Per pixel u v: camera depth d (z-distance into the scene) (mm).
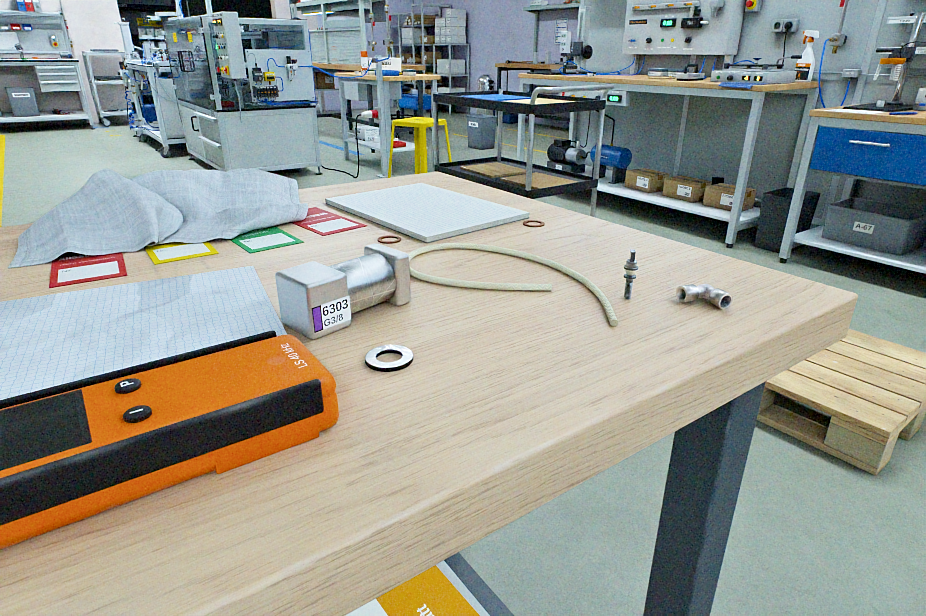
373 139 5905
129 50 6874
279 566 220
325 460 276
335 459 277
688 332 402
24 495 220
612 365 360
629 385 338
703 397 368
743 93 3160
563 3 8145
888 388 1757
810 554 1362
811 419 1855
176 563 221
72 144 6969
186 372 288
